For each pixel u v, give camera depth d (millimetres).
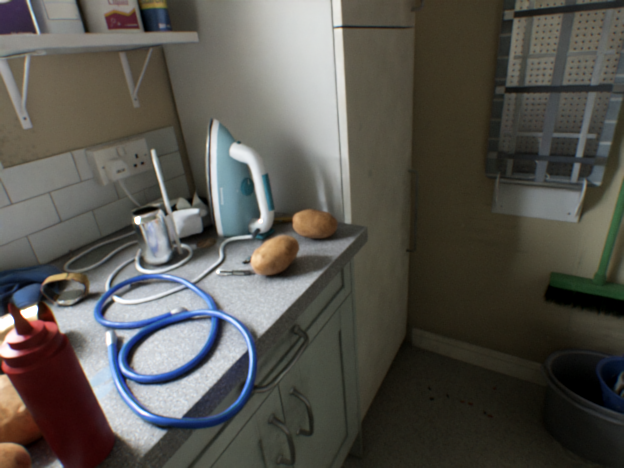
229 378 524
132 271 791
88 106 889
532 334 1435
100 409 408
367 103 920
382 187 1101
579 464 1203
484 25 1108
